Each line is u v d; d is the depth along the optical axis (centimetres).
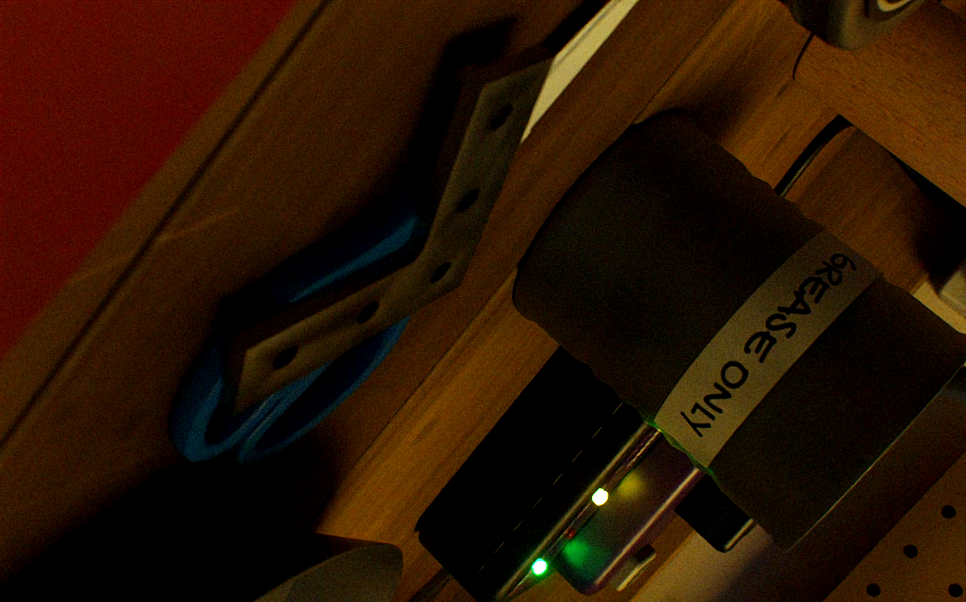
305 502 28.5
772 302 25.4
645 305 26.5
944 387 25.7
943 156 32.7
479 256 25.7
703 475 41.2
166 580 20.8
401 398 28.6
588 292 27.2
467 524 38.1
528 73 18.1
